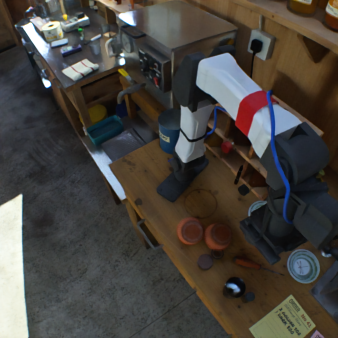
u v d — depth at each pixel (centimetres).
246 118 35.4
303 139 31.1
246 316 57.6
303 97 79.3
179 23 81.9
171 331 130.6
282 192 31.8
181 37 75.3
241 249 67.8
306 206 31.5
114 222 169.6
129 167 84.1
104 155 120.6
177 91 48.2
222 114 82.2
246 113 34.9
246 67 94.2
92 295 141.9
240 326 56.3
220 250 67.2
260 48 78.8
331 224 29.0
